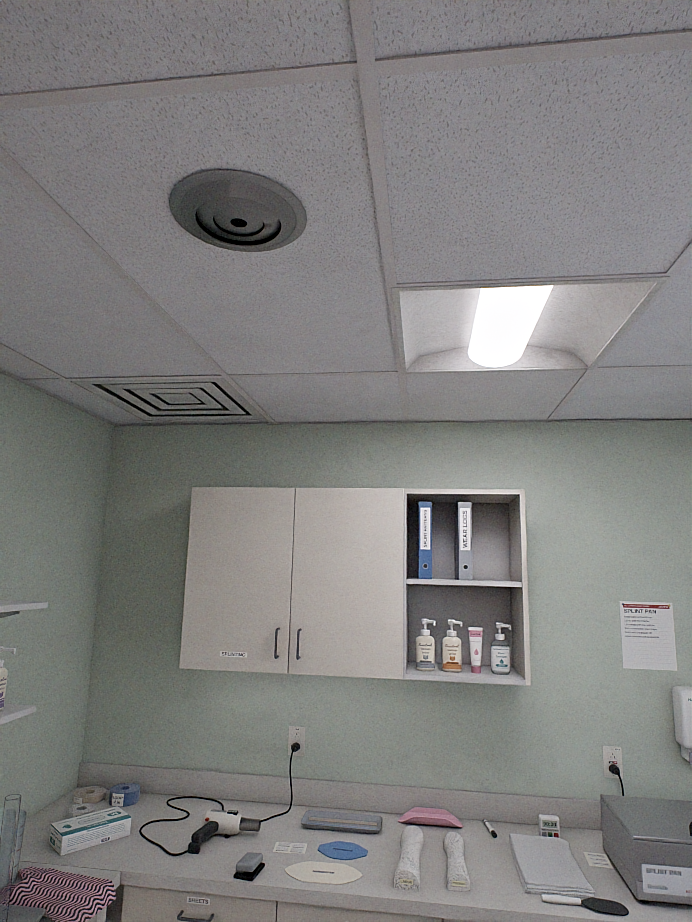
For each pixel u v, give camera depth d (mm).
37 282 1403
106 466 2749
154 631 2610
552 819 2137
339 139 909
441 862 1944
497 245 1191
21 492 2168
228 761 2467
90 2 697
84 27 730
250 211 1073
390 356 1825
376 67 772
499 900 1727
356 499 2259
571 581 2413
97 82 813
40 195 1060
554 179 988
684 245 1174
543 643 2384
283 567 2250
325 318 1560
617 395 2167
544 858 1948
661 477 2439
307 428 2685
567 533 2449
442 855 1992
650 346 1694
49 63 784
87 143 931
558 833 2127
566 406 2325
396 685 2431
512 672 2232
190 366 1968
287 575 2242
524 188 1013
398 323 1563
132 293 1448
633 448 2475
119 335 1716
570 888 1769
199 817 2243
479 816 2282
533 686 2360
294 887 1769
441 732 2375
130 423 2788
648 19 701
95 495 2657
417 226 1133
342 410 2466
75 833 1959
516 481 2516
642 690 2304
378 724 2413
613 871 1914
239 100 838
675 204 1046
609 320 1581
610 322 1584
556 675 2356
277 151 938
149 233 1180
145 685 2572
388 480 2591
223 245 1204
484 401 2279
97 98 835
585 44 731
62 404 2414
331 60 768
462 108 842
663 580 2366
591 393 2151
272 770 2436
